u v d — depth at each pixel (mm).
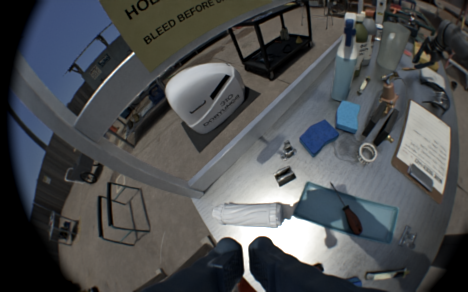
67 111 83
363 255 148
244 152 409
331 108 409
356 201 229
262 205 271
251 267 65
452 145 142
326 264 169
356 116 334
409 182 189
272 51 2077
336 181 280
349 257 160
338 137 345
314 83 500
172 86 1186
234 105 1643
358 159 289
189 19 147
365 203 217
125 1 81
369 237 163
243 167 383
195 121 1411
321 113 411
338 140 340
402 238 121
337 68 331
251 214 249
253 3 191
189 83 1176
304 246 213
